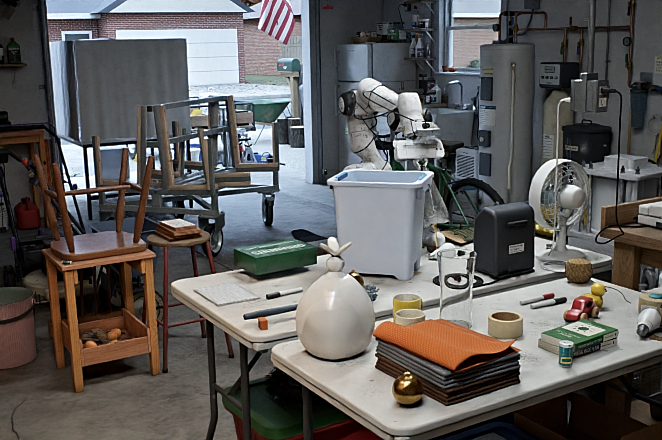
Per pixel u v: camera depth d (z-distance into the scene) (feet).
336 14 29.432
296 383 9.933
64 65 24.755
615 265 9.448
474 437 8.155
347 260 9.403
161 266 19.342
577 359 6.874
